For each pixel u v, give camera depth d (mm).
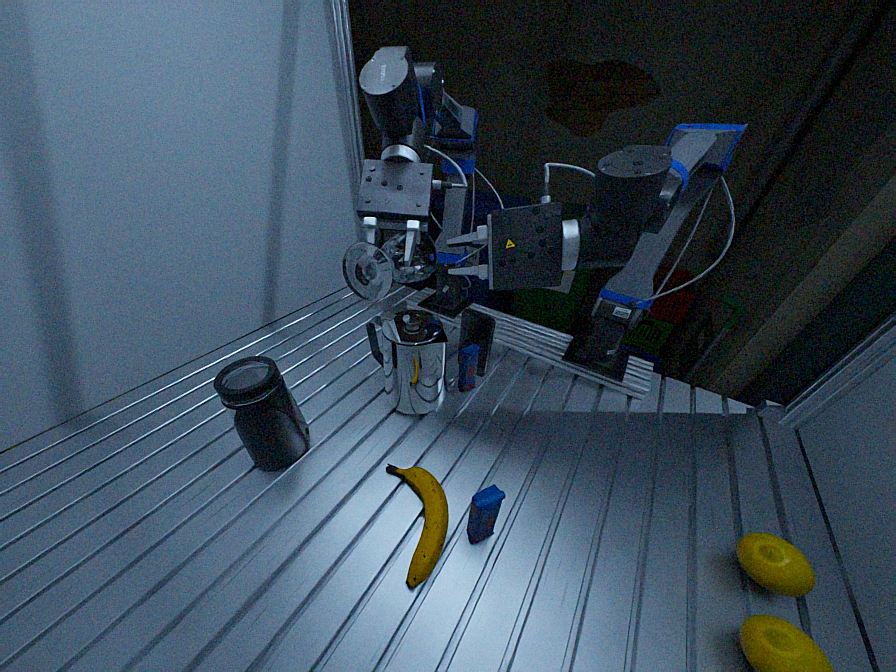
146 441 533
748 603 364
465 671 315
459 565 389
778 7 1309
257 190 690
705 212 1770
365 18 2297
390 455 515
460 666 318
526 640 334
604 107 1786
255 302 784
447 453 519
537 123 2015
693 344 1625
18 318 476
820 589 372
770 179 1517
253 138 646
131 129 500
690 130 427
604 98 1766
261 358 446
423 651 326
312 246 861
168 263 606
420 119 387
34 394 521
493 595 365
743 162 1589
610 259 314
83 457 507
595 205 288
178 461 503
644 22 1540
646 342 1924
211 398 620
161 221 574
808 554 402
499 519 434
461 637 336
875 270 811
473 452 521
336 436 545
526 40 1834
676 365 1785
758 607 358
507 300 2485
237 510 441
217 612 350
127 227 539
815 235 974
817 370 967
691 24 1461
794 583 334
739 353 1129
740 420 581
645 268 555
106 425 560
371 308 910
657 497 461
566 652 335
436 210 2233
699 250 1873
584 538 415
